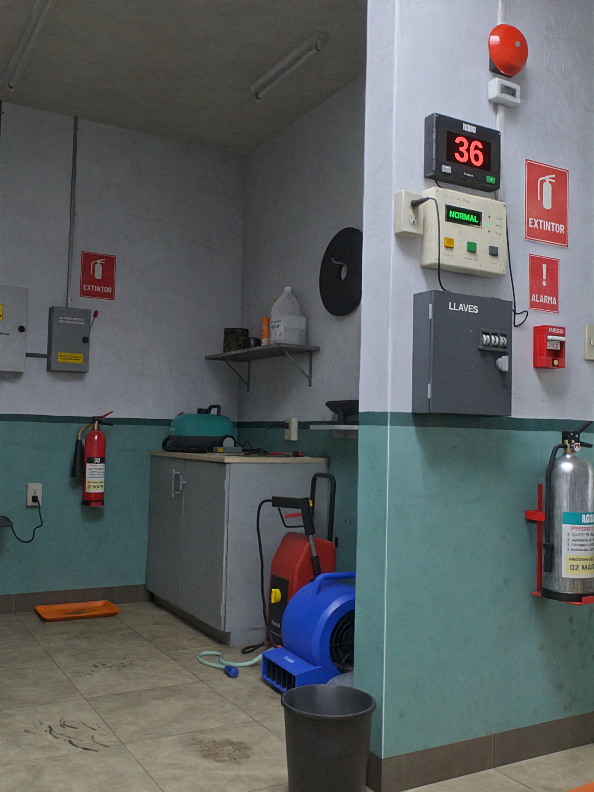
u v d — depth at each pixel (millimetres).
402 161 2208
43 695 2825
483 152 2292
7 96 4061
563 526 2285
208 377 4656
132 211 4458
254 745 2421
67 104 4143
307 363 4039
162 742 2426
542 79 2499
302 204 4167
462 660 2253
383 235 2217
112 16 3249
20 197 4156
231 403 4724
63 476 4216
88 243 4327
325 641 2825
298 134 4243
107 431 4343
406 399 2186
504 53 2331
